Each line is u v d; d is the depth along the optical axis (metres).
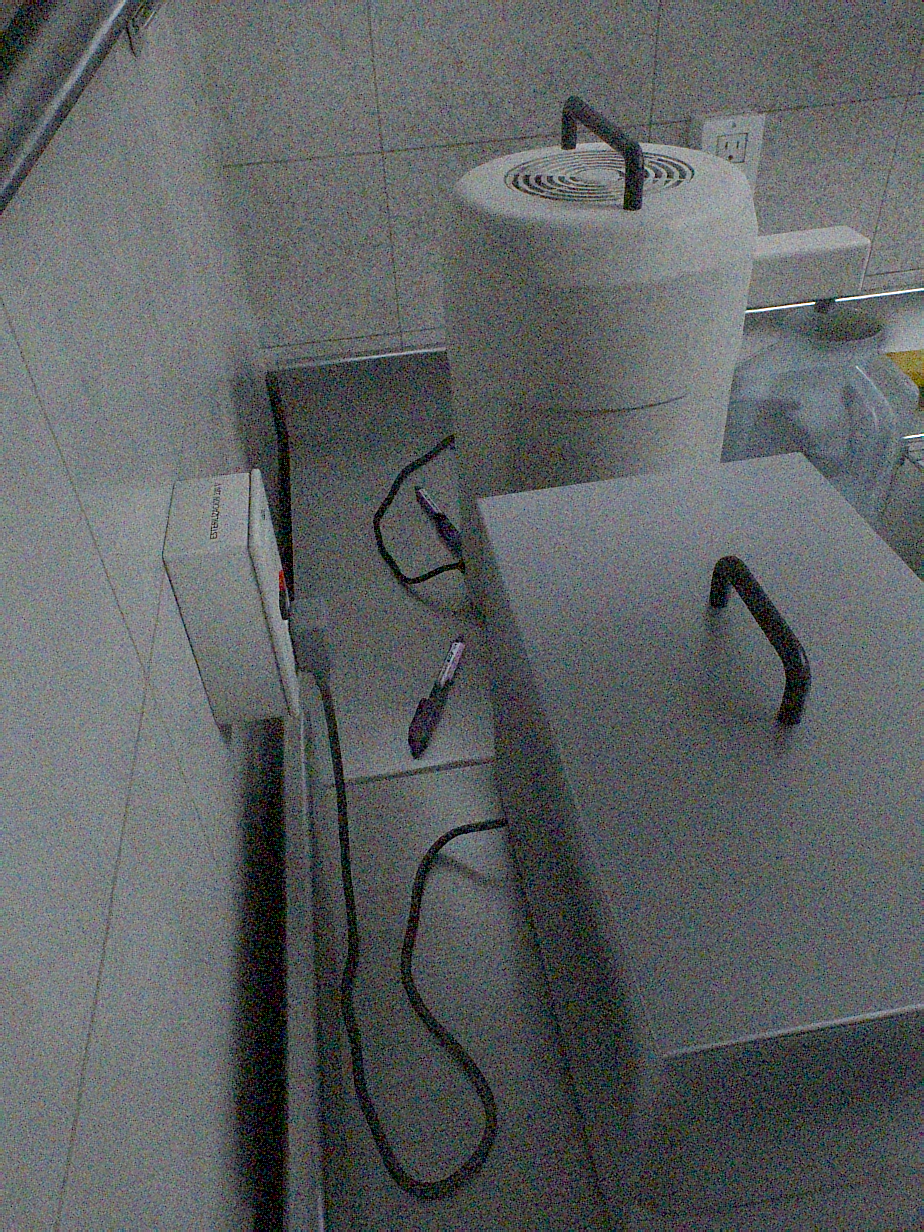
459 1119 0.510
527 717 0.459
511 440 0.692
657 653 0.423
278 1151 0.492
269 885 0.582
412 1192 0.481
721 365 0.670
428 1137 0.504
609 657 0.423
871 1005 0.291
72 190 0.357
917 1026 0.299
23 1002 0.211
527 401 0.661
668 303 0.607
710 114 1.014
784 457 0.549
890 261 1.169
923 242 1.161
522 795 0.522
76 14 0.092
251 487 0.453
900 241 1.155
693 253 0.597
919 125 1.071
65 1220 0.219
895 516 0.935
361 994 0.568
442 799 0.682
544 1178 0.486
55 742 0.252
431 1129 0.507
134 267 0.448
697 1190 0.363
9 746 0.222
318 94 0.950
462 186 0.660
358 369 1.104
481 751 0.717
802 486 0.523
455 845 0.650
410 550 0.935
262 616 0.441
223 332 0.763
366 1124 0.510
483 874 0.630
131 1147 0.269
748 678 0.406
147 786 0.336
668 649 0.424
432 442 1.108
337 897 0.622
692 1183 0.357
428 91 0.964
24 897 0.219
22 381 0.268
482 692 0.768
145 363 0.440
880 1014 0.289
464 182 0.667
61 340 0.312
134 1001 0.288
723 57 0.992
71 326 0.326
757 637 0.427
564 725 0.391
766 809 0.351
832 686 0.399
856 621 0.431
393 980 0.574
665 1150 0.340
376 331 1.114
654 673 0.413
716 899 0.323
